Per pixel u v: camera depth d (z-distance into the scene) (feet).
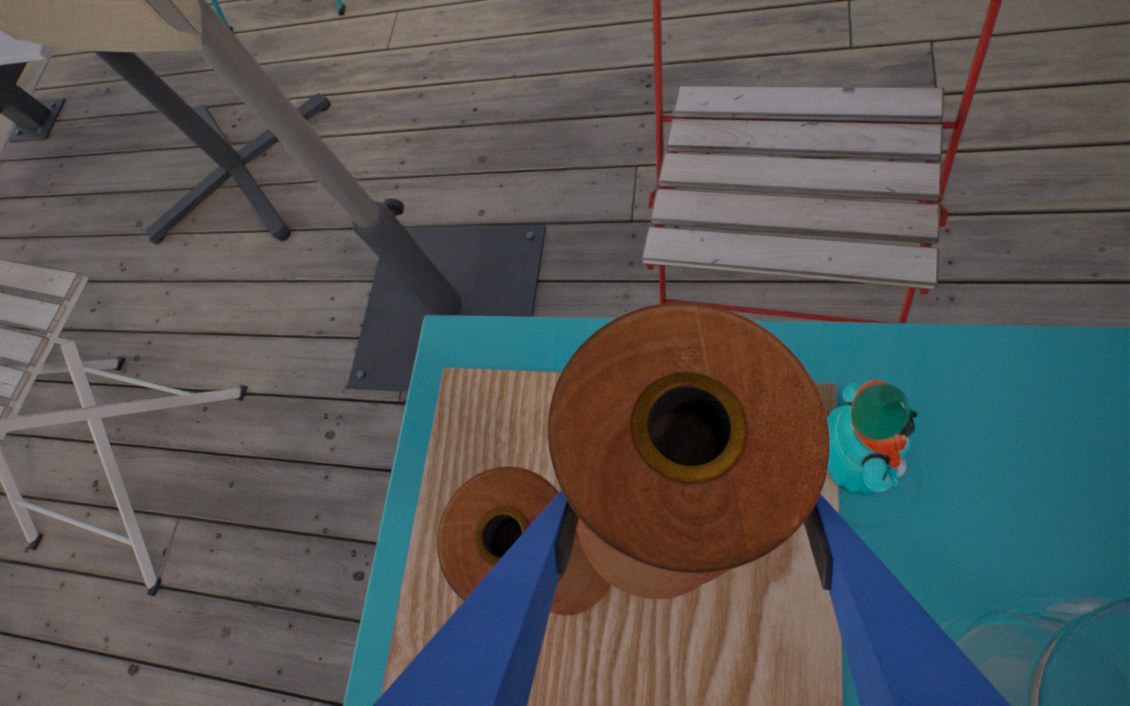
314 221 5.596
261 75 2.857
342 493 4.573
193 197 5.903
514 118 5.457
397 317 4.975
